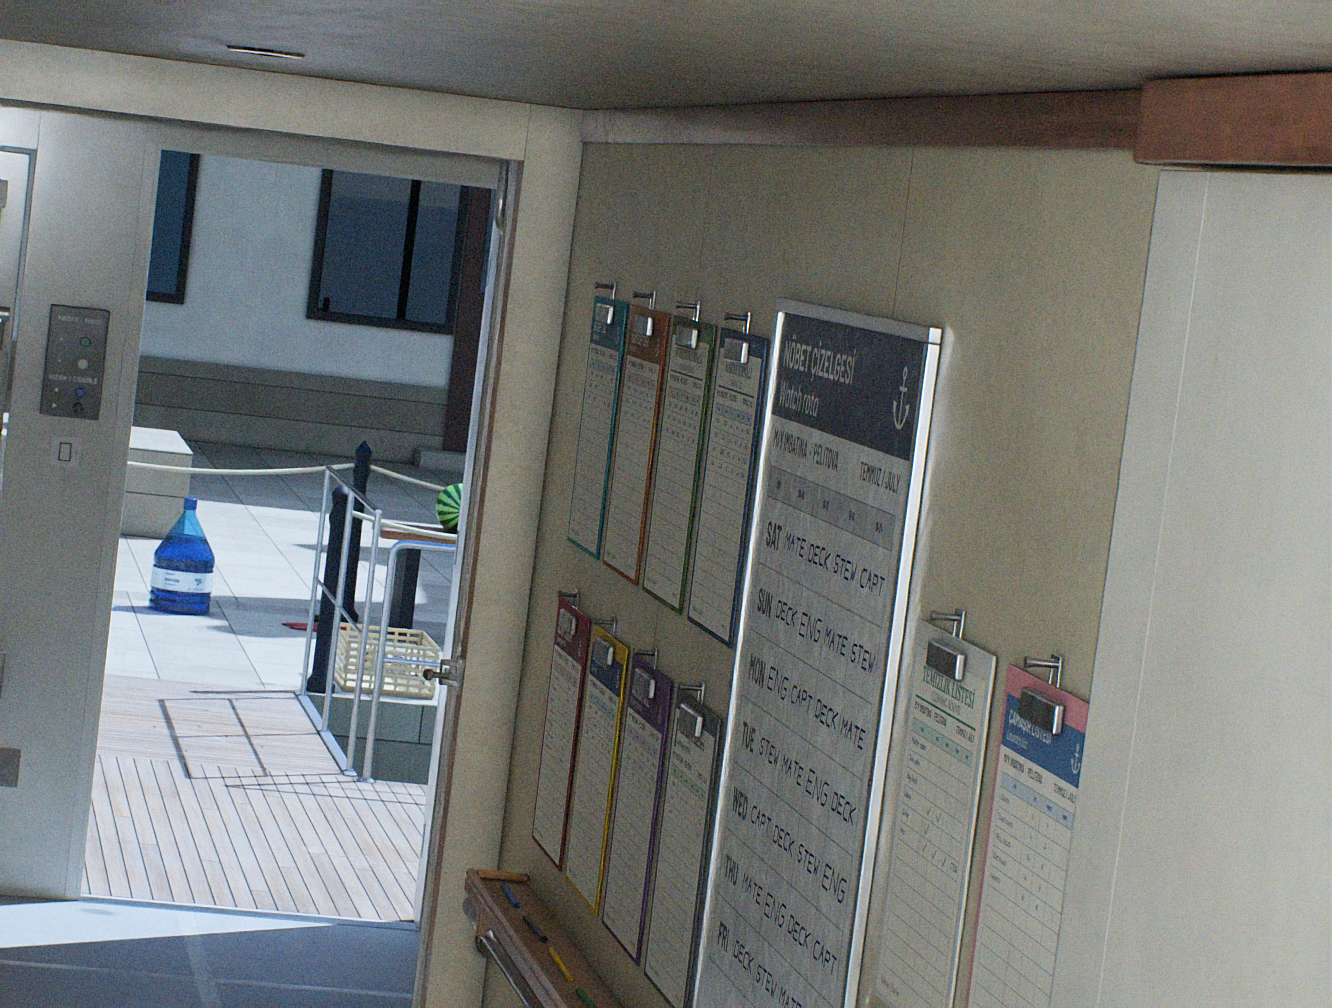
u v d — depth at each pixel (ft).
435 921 16.921
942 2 6.600
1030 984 8.959
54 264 30.522
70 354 30.468
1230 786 7.415
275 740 41.159
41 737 30.913
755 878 11.828
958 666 9.763
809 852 11.174
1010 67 8.569
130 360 30.692
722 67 10.429
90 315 30.458
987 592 9.699
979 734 9.588
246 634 50.210
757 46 8.989
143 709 42.303
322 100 16.457
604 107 15.895
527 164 16.617
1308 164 7.230
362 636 39.301
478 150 16.579
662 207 14.655
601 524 15.212
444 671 16.937
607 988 14.083
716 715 12.752
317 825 36.083
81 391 30.488
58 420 30.659
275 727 42.121
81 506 30.760
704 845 12.669
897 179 11.060
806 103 12.264
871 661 10.687
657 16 8.173
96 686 30.934
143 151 30.529
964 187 10.320
